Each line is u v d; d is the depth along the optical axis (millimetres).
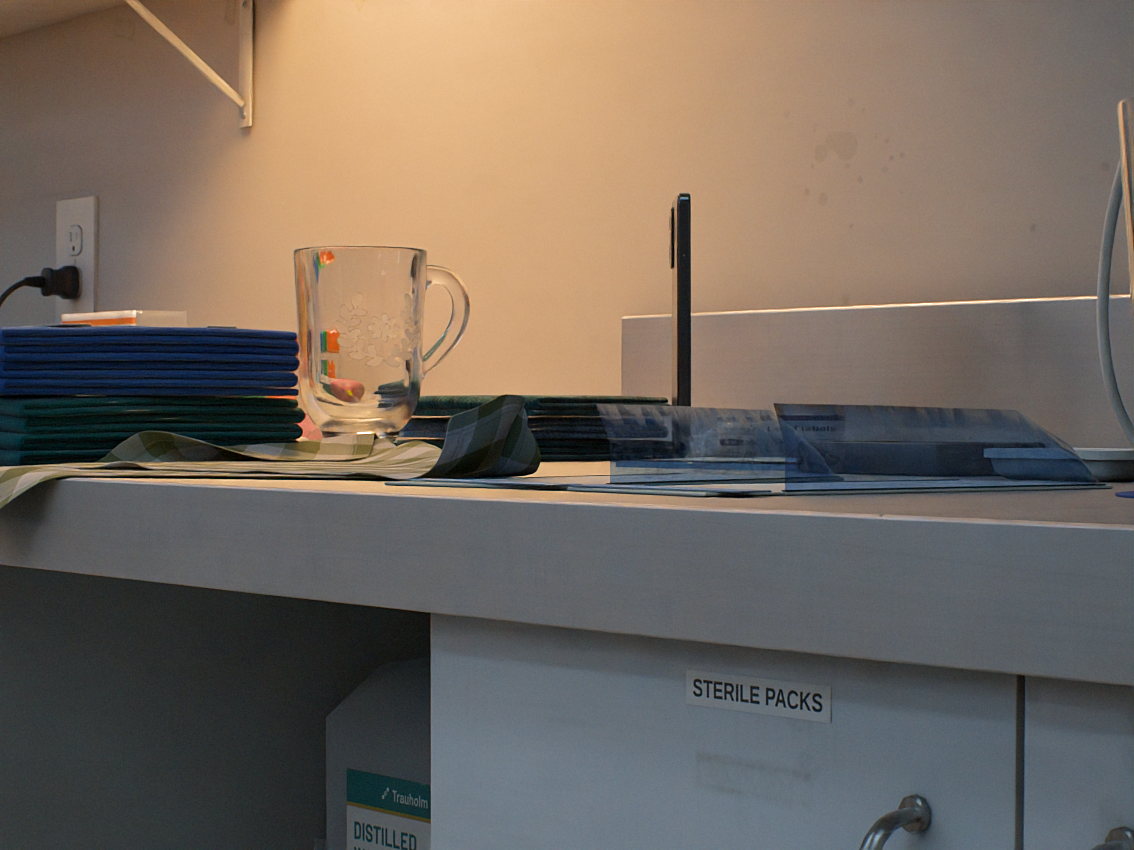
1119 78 1594
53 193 2740
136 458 1523
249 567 1118
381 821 1630
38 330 1505
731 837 918
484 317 2123
